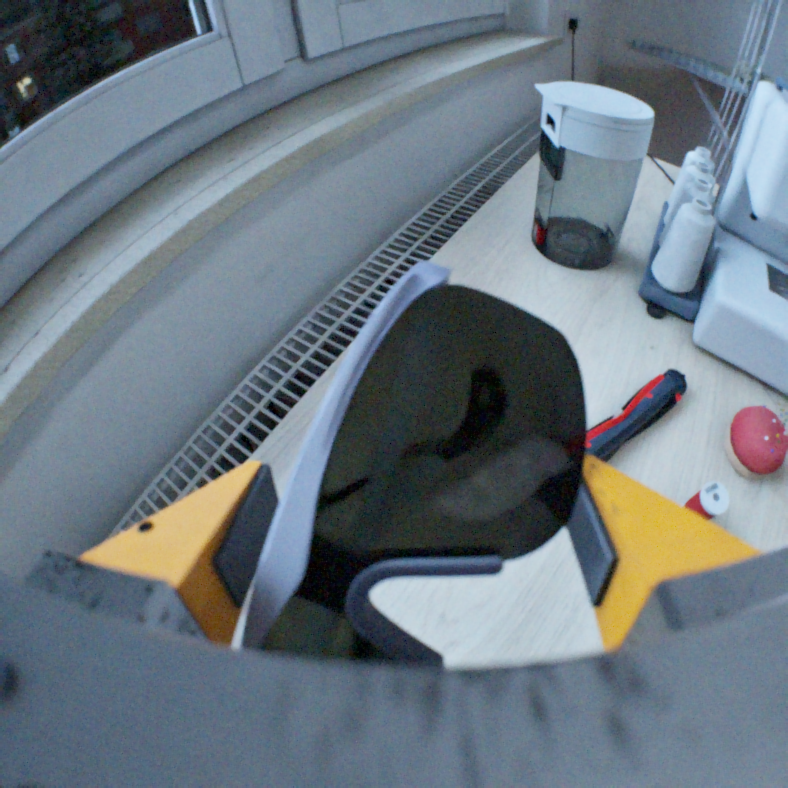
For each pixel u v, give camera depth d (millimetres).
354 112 439
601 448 332
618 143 344
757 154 291
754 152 304
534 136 832
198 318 430
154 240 316
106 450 383
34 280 323
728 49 929
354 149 511
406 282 94
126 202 381
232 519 79
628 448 353
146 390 405
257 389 482
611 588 65
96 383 346
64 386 313
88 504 379
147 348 386
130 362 374
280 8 399
